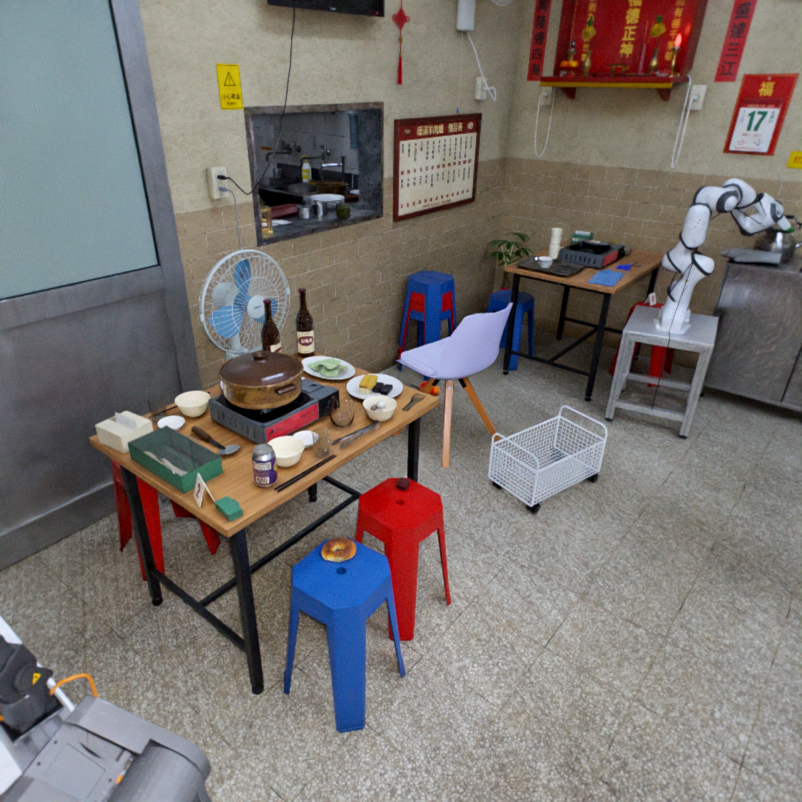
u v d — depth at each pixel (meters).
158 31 2.330
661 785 1.762
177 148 2.522
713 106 3.616
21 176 2.093
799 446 3.357
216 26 2.498
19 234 2.141
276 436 1.913
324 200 3.632
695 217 3.069
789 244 3.429
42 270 2.232
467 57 3.803
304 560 1.872
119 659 2.102
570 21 3.904
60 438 2.485
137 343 2.611
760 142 3.519
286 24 2.743
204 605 2.090
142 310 2.583
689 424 3.353
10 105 2.012
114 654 2.119
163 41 2.355
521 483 2.757
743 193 3.062
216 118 2.616
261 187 5.478
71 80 2.123
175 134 2.498
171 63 2.402
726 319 3.561
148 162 2.393
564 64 3.801
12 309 2.183
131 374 2.633
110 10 2.149
